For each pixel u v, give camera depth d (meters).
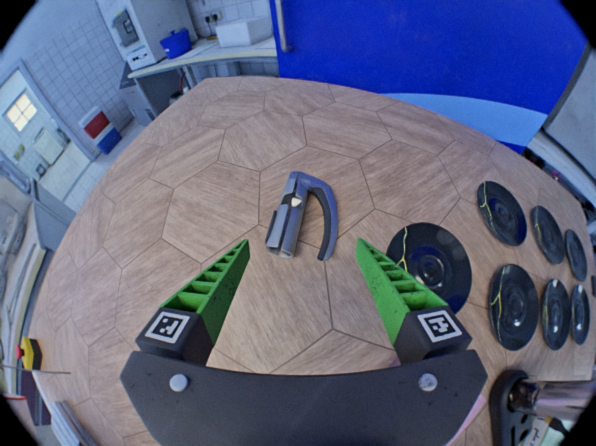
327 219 0.296
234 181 0.365
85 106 1.626
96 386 0.180
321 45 0.532
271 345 0.233
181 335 0.065
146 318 0.252
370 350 0.220
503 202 0.293
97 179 1.872
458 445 0.119
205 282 0.102
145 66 1.211
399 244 0.272
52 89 1.002
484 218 0.272
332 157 0.376
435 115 0.441
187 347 0.063
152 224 0.336
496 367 0.169
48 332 0.215
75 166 2.221
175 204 0.353
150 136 0.492
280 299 0.262
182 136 0.462
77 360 0.199
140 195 0.377
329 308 0.252
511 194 0.289
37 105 1.753
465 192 0.319
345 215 0.315
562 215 0.263
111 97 1.964
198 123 0.482
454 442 0.125
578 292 0.158
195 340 0.070
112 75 1.782
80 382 0.176
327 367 0.215
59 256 0.319
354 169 0.358
